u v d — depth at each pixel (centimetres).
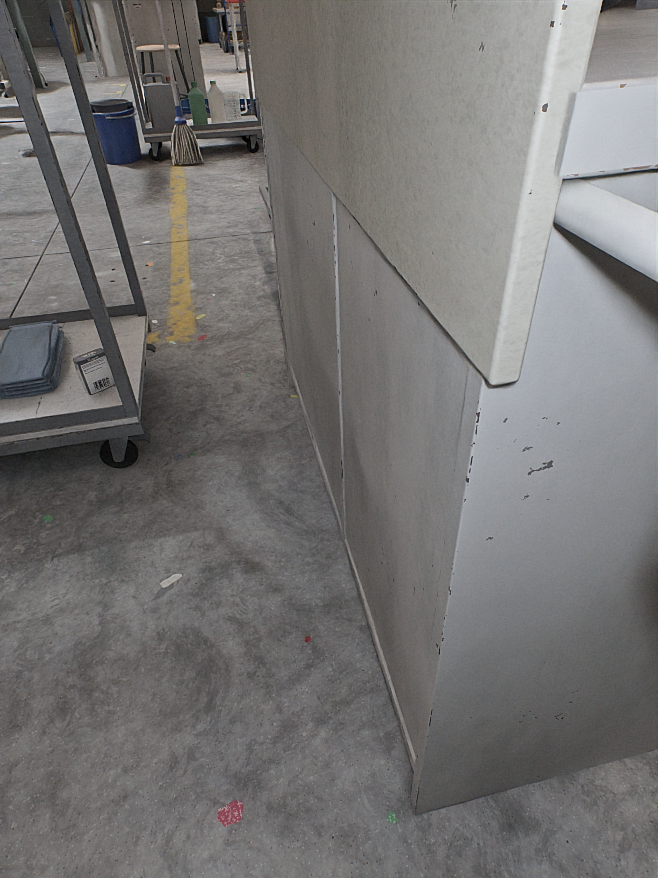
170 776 70.5
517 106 20.3
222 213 252.7
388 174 35.6
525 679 50.2
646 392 30.9
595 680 53.7
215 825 66.2
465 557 36.7
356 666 80.8
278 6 64.3
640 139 20.5
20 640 86.2
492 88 21.8
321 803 67.5
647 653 52.4
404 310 39.5
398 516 51.2
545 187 20.8
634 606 46.1
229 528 102.6
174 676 80.6
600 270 25.3
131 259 130.5
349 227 51.4
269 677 80.0
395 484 50.3
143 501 109.0
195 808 67.6
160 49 394.8
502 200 22.3
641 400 31.2
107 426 106.0
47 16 1061.3
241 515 105.1
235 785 69.4
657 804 66.5
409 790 68.3
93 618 88.7
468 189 25.1
